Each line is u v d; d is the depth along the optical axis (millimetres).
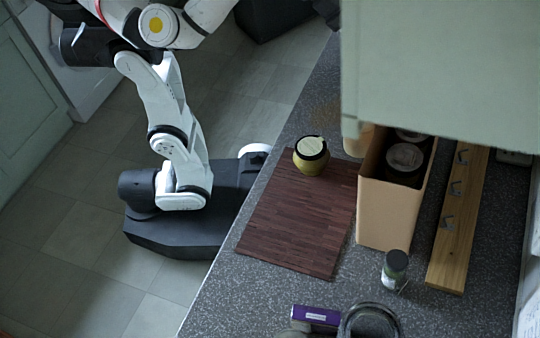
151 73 1374
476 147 1081
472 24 379
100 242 2178
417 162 966
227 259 1009
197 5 869
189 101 2686
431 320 876
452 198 1008
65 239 2214
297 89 2630
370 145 853
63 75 2429
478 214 996
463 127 467
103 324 1930
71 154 2551
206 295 965
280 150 1176
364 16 412
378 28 416
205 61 2889
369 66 453
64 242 2204
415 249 967
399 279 874
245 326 915
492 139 464
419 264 946
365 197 844
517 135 449
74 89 2521
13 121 2251
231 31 3042
